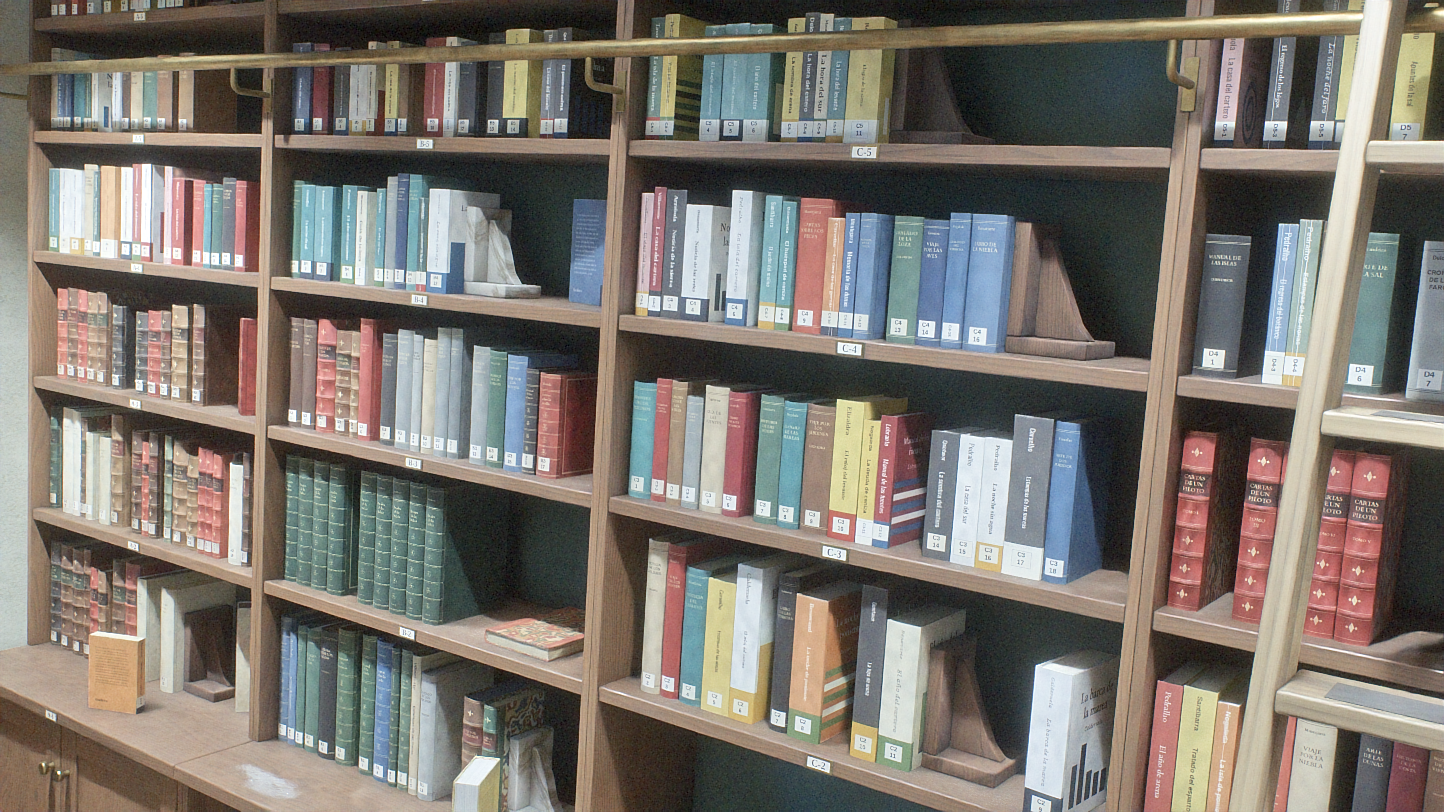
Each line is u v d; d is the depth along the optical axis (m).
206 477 2.744
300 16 2.489
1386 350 1.492
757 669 1.994
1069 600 1.669
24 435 3.446
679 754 2.327
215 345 2.756
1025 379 1.976
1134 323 1.879
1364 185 1.255
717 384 2.038
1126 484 1.899
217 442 2.845
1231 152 1.527
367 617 2.432
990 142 1.854
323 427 2.524
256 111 2.963
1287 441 1.556
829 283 1.877
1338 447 1.555
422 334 2.382
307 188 2.506
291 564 2.605
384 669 2.464
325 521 2.541
